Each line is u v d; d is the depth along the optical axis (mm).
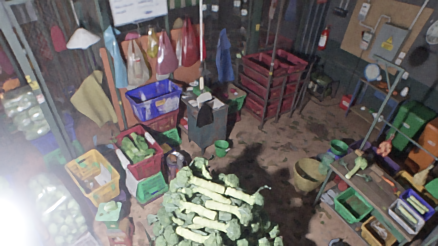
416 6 3157
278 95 4259
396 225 2444
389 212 2487
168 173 3812
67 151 3647
